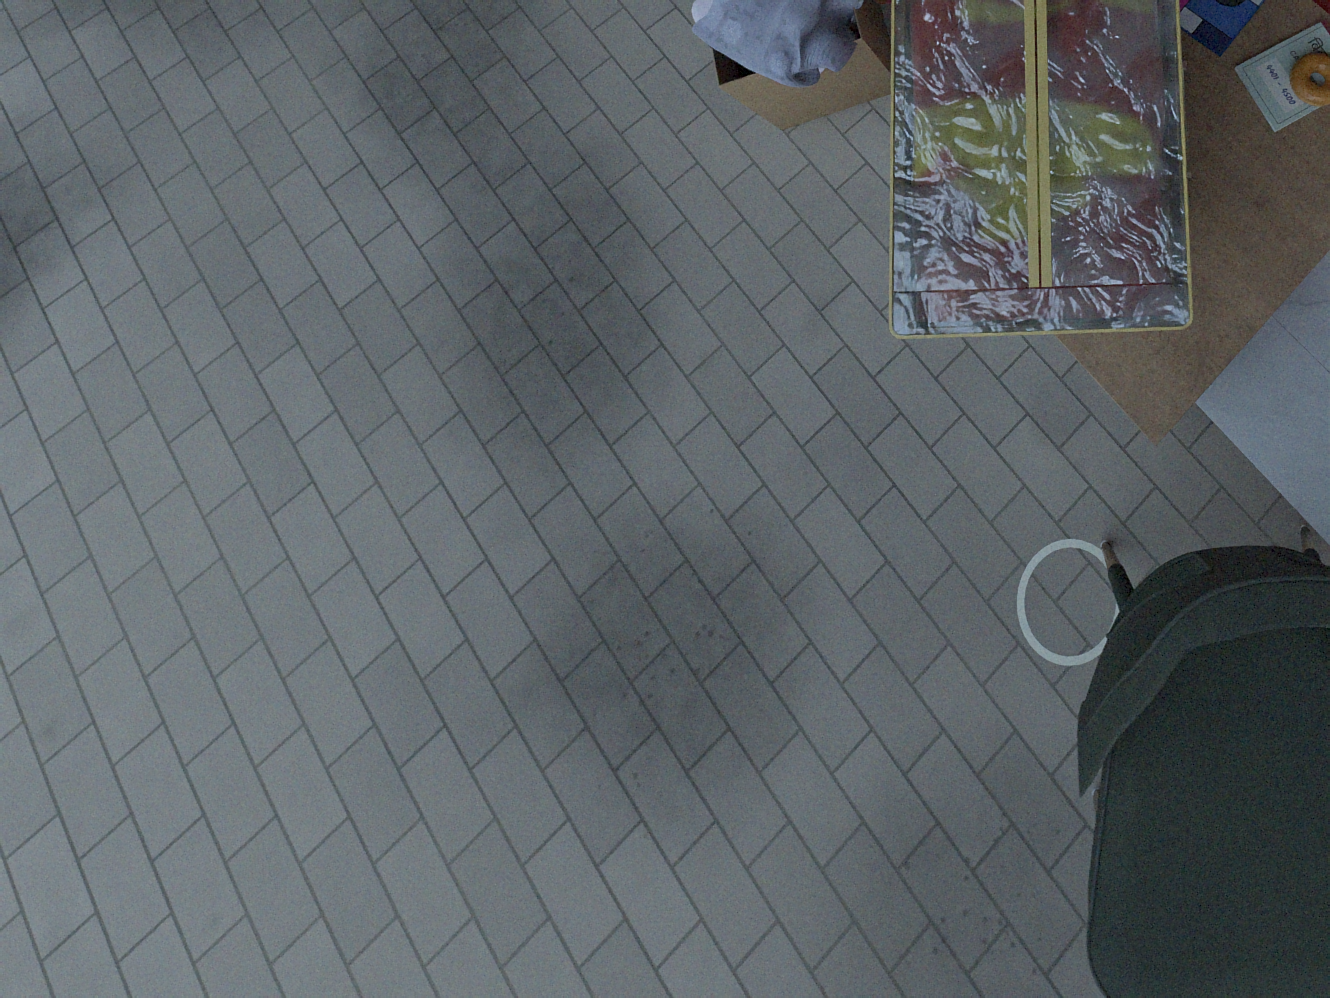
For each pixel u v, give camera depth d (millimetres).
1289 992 940
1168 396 1211
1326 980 938
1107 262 908
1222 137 1358
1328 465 1570
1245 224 1304
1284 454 1578
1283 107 1364
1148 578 1118
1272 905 960
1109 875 982
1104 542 1516
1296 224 1303
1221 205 1316
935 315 904
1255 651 1060
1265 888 966
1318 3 1616
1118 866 980
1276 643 1063
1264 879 969
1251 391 1621
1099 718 845
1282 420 1601
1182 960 942
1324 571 846
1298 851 979
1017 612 1486
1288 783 1005
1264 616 766
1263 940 948
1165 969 939
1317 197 1319
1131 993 936
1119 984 941
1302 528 1517
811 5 1510
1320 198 1318
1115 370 1225
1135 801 1001
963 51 939
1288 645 1062
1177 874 972
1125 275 901
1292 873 971
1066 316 891
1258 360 1642
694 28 1574
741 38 1532
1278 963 940
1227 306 1258
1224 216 1309
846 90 1761
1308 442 1586
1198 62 1409
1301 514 1540
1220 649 1061
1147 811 996
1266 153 1347
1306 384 1625
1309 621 764
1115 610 1486
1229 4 1438
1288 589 777
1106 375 1223
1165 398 1210
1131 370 1225
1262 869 973
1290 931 950
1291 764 1012
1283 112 1361
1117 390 1215
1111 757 1031
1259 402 1613
